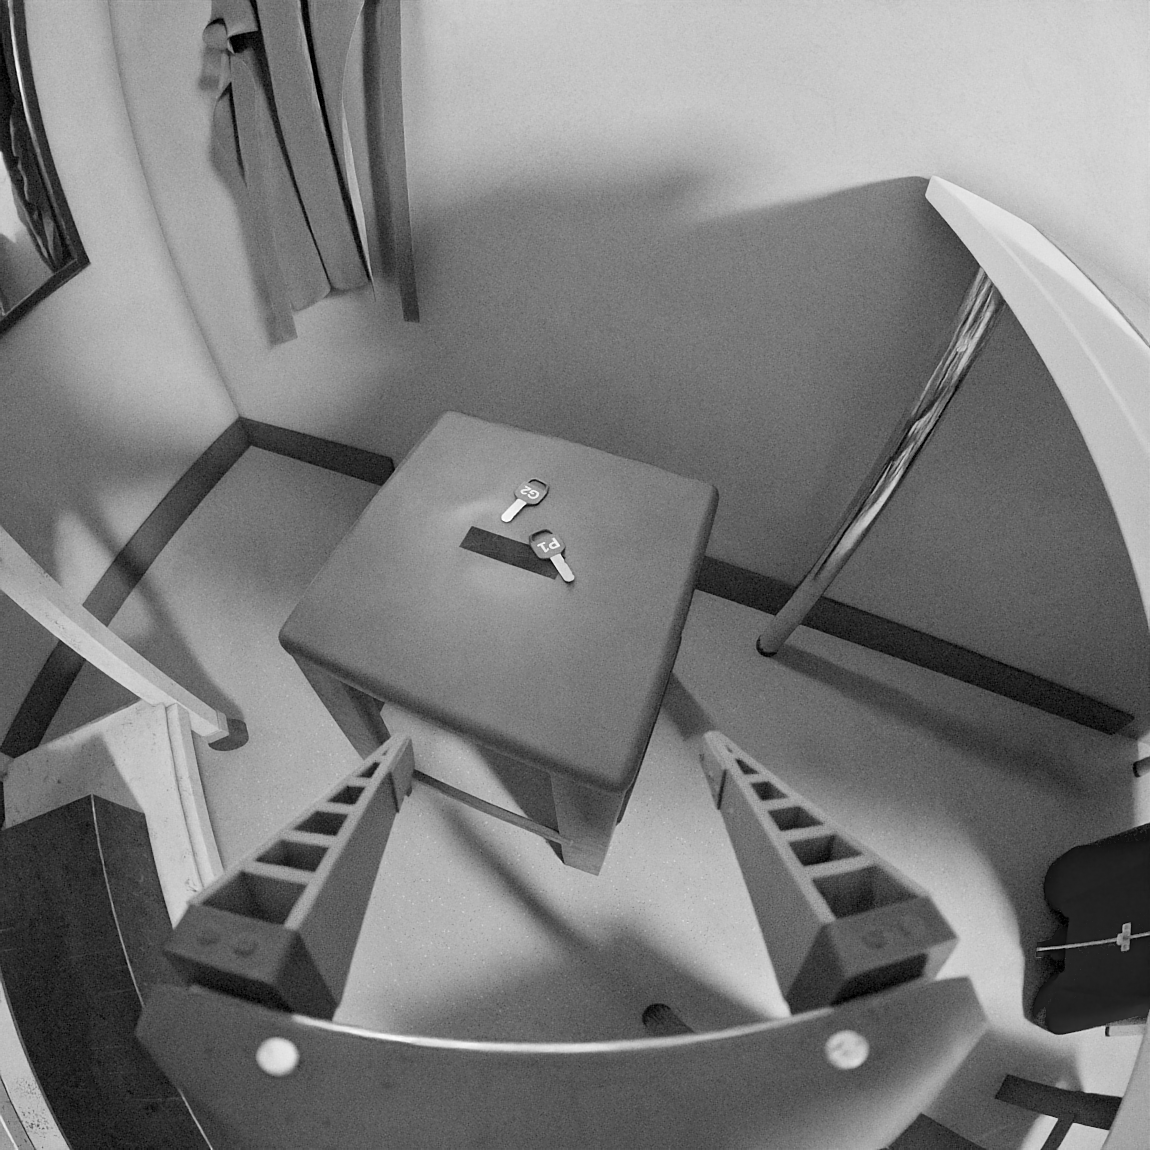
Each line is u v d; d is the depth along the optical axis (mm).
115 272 600
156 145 492
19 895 287
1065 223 265
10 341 455
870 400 530
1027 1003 462
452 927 608
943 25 187
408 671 345
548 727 328
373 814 112
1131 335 157
